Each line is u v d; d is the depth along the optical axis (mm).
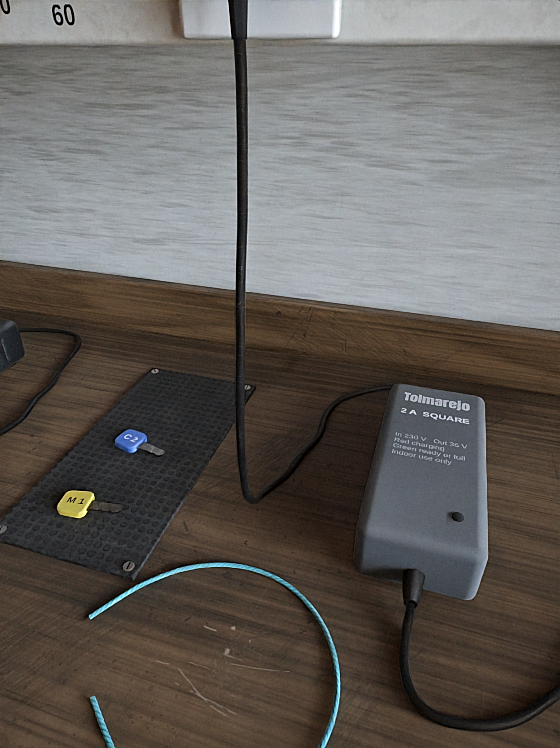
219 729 294
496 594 364
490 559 389
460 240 540
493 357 564
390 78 484
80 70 569
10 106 616
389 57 476
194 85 540
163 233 642
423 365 595
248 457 485
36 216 687
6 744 288
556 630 342
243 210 282
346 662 325
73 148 620
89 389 581
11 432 517
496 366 568
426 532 342
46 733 292
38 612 354
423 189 525
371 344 601
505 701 306
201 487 452
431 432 429
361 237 570
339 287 608
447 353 578
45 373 609
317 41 264
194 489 450
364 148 522
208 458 478
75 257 703
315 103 514
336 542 402
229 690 311
